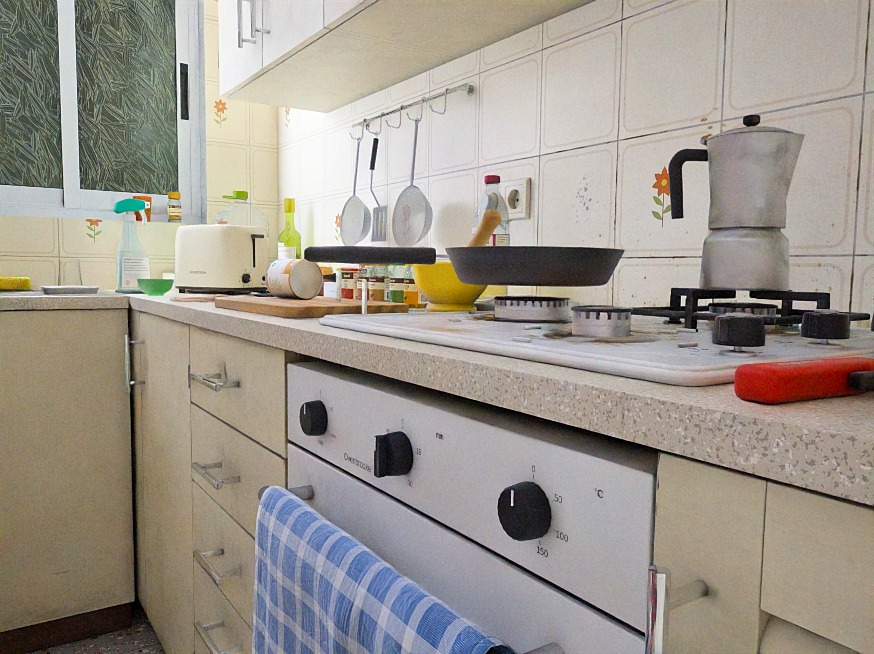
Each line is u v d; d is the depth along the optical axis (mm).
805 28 934
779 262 781
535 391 505
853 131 888
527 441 527
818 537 345
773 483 364
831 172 913
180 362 1384
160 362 1531
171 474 1483
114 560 1804
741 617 382
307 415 822
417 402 659
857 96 883
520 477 535
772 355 559
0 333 1627
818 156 926
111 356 1762
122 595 1822
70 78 2211
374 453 666
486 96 1504
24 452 1673
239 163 2443
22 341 1653
